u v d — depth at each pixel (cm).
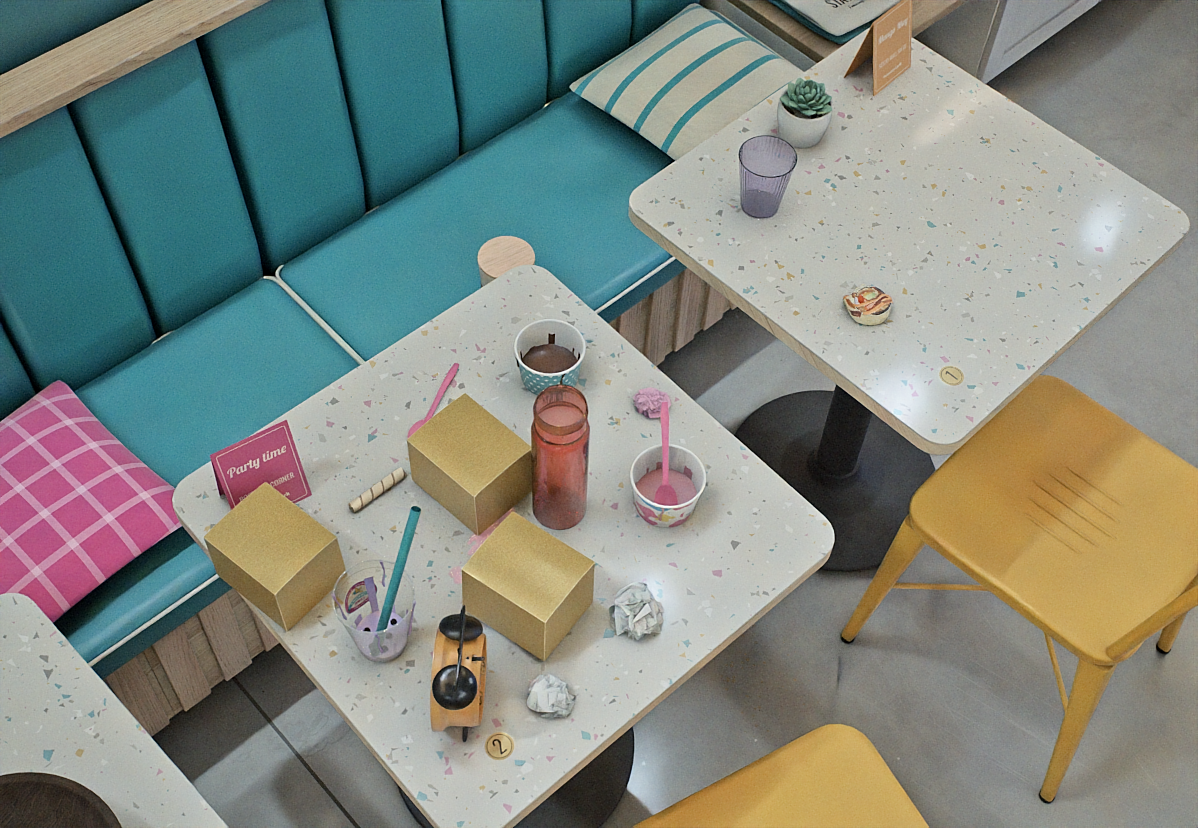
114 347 230.3
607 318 248.3
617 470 187.9
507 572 167.3
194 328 237.5
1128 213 217.4
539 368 195.3
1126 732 249.0
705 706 249.5
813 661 255.1
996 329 203.5
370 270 246.0
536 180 259.7
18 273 208.9
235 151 227.3
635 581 178.4
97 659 203.9
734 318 300.1
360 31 228.2
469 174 259.7
